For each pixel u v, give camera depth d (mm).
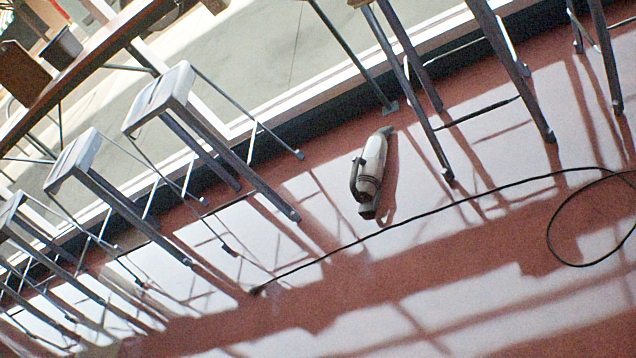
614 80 1482
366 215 1991
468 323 1453
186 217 2803
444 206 1779
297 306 1901
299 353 1752
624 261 1260
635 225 1293
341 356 1643
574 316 1263
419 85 2303
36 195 5234
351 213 2048
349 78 2311
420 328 1540
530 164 1672
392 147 2153
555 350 1239
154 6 1669
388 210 1939
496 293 1459
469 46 1864
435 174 1911
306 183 2347
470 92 2080
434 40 2140
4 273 3780
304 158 2482
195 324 2180
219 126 2589
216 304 2182
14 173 7025
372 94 2354
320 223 2119
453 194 1798
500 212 1630
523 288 1415
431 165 1953
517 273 1457
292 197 2342
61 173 2156
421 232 1778
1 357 3315
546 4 1946
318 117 2468
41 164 6004
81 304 2947
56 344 2847
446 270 1618
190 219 2763
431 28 2175
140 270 2751
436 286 1603
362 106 2408
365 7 1428
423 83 1993
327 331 1744
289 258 2095
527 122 1793
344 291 1815
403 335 1559
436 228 1750
